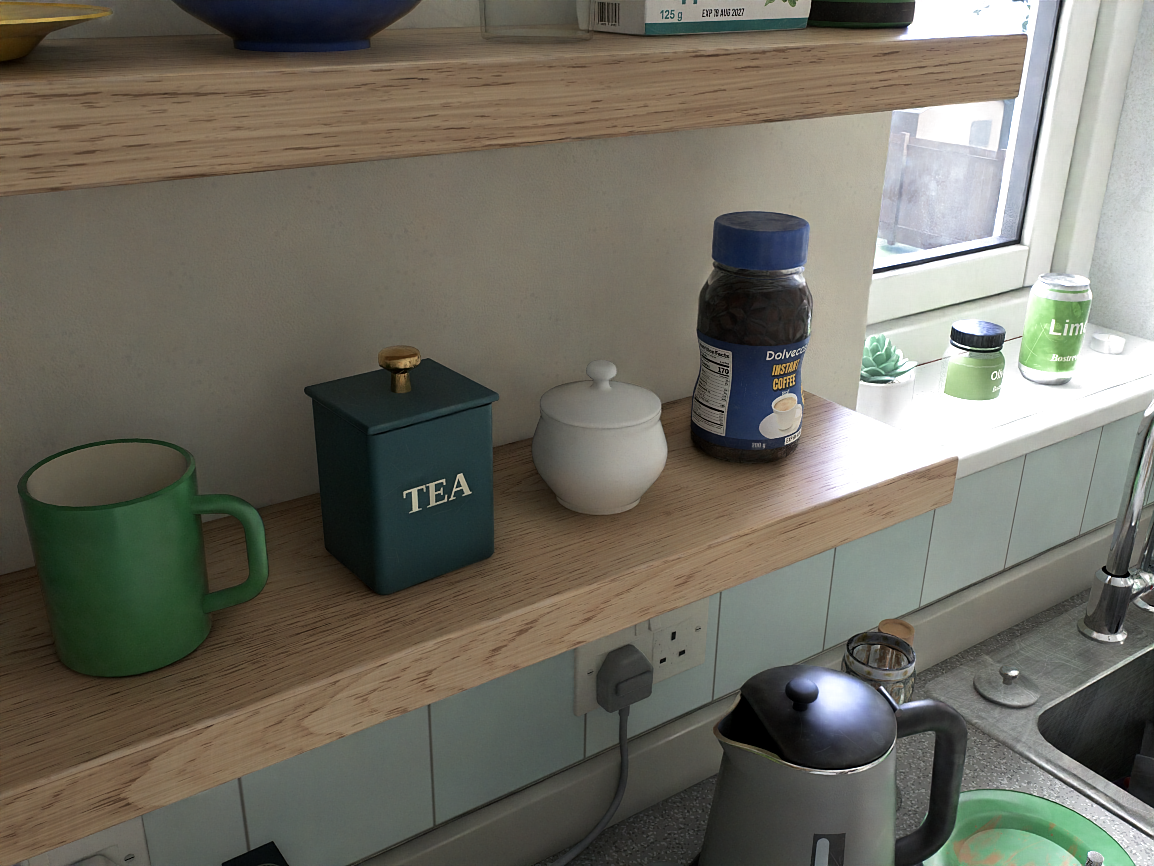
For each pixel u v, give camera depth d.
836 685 0.845
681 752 1.038
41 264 0.601
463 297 0.760
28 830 0.488
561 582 0.640
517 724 0.925
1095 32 1.383
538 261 0.785
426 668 0.587
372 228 0.704
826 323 0.982
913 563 1.186
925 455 0.807
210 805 0.777
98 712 0.527
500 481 0.760
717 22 0.651
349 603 0.617
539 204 0.770
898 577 1.178
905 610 1.208
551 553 0.670
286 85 0.443
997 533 1.265
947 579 1.236
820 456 0.804
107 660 0.545
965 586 1.264
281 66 0.447
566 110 0.521
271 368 0.697
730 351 0.758
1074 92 1.395
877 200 0.966
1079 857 0.976
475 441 0.626
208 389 0.678
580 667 0.937
